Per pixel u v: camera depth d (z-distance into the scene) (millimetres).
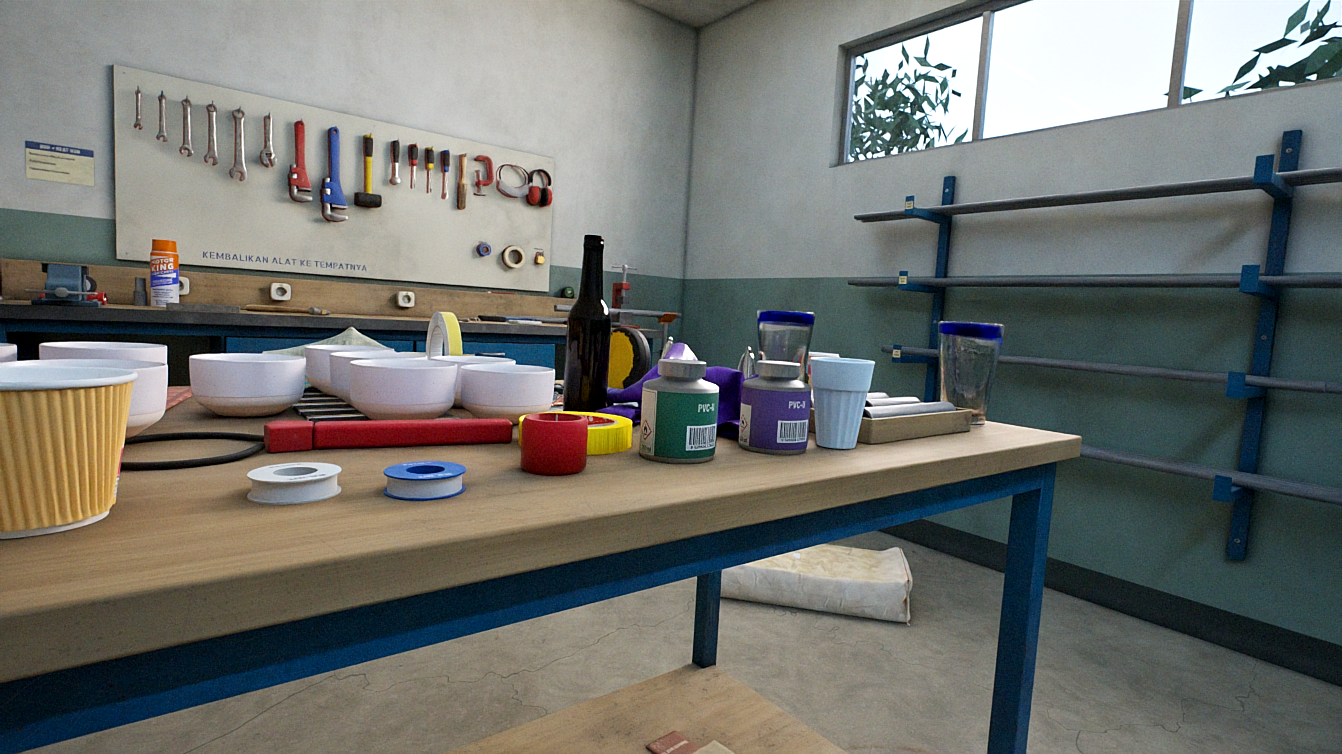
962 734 1609
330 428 579
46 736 292
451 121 3292
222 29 2687
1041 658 2016
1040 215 2593
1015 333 2673
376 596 357
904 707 1708
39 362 557
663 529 478
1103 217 2423
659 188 4119
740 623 2124
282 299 2799
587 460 600
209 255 2725
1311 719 1774
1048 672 1934
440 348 1005
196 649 324
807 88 3490
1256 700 1852
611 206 3917
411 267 3228
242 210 2779
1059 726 1668
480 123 3383
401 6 3094
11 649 269
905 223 3051
